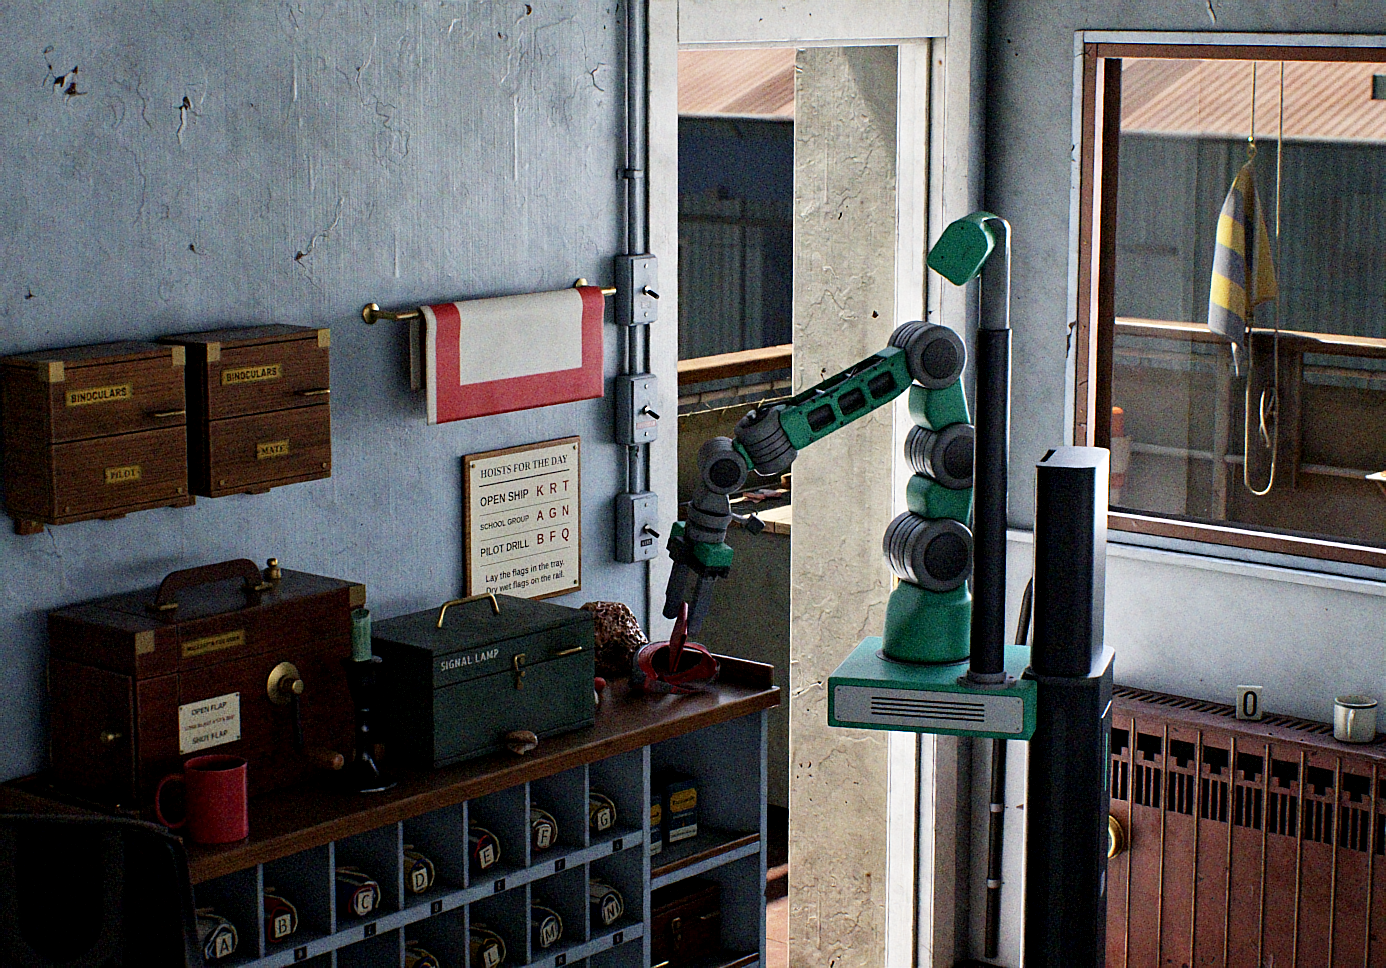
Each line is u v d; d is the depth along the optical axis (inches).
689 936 180.02
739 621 274.33
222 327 160.51
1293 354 300.43
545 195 179.48
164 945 121.23
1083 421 213.23
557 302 176.91
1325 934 199.32
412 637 161.37
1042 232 213.61
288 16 161.59
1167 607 210.63
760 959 181.17
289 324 164.32
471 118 173.69
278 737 155.17
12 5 147.24
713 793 181.74
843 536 226.70
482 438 177.65
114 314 154.58
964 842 224.72
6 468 149.16
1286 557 203.59
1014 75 213.35
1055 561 170.87
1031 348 215.63
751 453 170.58
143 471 151.09
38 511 147.88
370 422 170.14
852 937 231.65
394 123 168.83
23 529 150.67
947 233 163.51
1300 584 203.24
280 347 157.46
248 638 152.68
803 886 234.29
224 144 159.09
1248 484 302.76
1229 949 204.55
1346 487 302.09
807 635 230.45
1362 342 294.53
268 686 153.95
